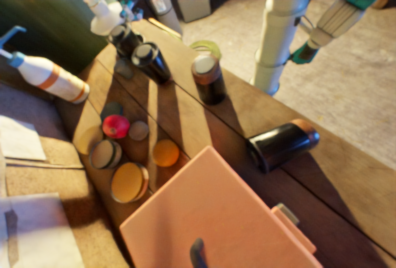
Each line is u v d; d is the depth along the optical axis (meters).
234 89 0.428
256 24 1.575
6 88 0.510
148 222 0.241
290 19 0.413
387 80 1.086
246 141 0.332
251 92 0.411
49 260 0.251
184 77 0.492
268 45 0.515
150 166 0.425
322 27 0.338
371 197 0.279
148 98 0.507
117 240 0.380
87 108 0.577
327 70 1.225
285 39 0.478
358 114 1.069
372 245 0.259
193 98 0.459
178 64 0.518
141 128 0.438
